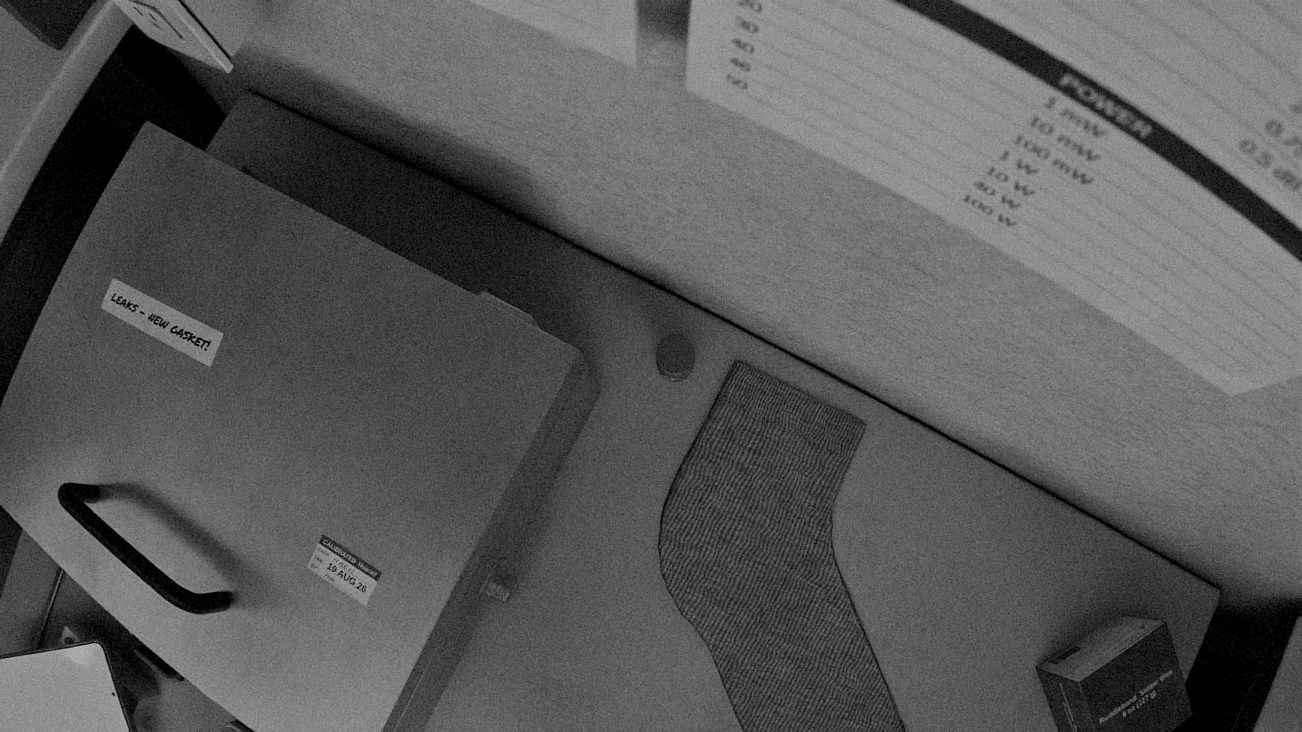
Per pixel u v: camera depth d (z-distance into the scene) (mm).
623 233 436
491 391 360
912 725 444
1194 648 447
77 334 367
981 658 451
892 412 480
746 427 475
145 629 338
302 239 374
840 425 475
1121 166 149
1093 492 426
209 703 446
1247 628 520
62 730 402
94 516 315
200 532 348
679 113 274
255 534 348
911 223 262
